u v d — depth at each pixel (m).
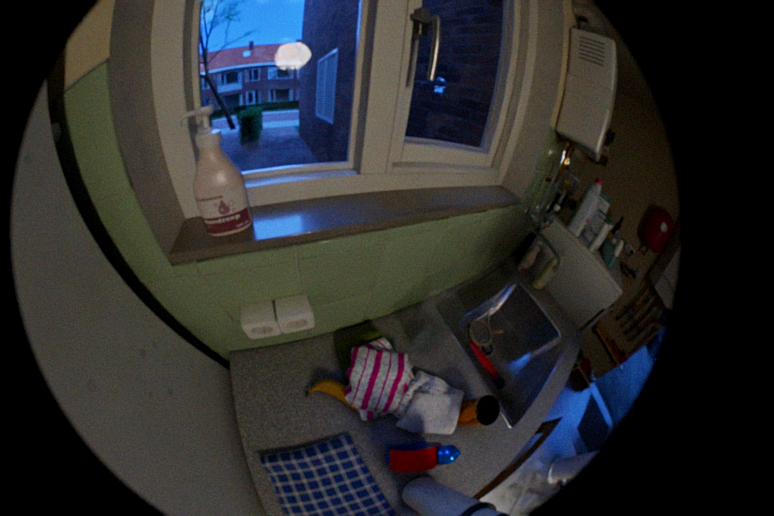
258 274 0.280
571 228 0.510
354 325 0.524
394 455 0.204
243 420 0.274
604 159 0.450
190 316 0.285
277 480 0.167
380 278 0.404
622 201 0.496
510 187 0.515
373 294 0.439
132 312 0.150
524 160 0.440
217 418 0.236
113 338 0.098
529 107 0.361
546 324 0.488
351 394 0.333
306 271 0.311
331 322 0.461
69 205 0.063
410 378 0.377
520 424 0.219
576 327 0.409
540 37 0.198
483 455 0.187
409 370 0.363
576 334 0.384
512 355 0.549
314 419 0.309
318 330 0.469
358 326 0.518
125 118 0.103
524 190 0.465
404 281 0.459
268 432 0.265
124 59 0.064
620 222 0.536
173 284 0.230
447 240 0.414
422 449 0.193
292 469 0.195
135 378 0.104
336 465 0.215
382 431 0.290
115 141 0.096
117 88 0.074
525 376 0.404
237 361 0.392
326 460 0.222
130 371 0.102
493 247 0.590
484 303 0.582
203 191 0.201
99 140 0.082
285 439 0.259
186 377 0.217
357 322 0.517
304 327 0.342
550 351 0.402
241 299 0.301
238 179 0.223
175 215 0.242
